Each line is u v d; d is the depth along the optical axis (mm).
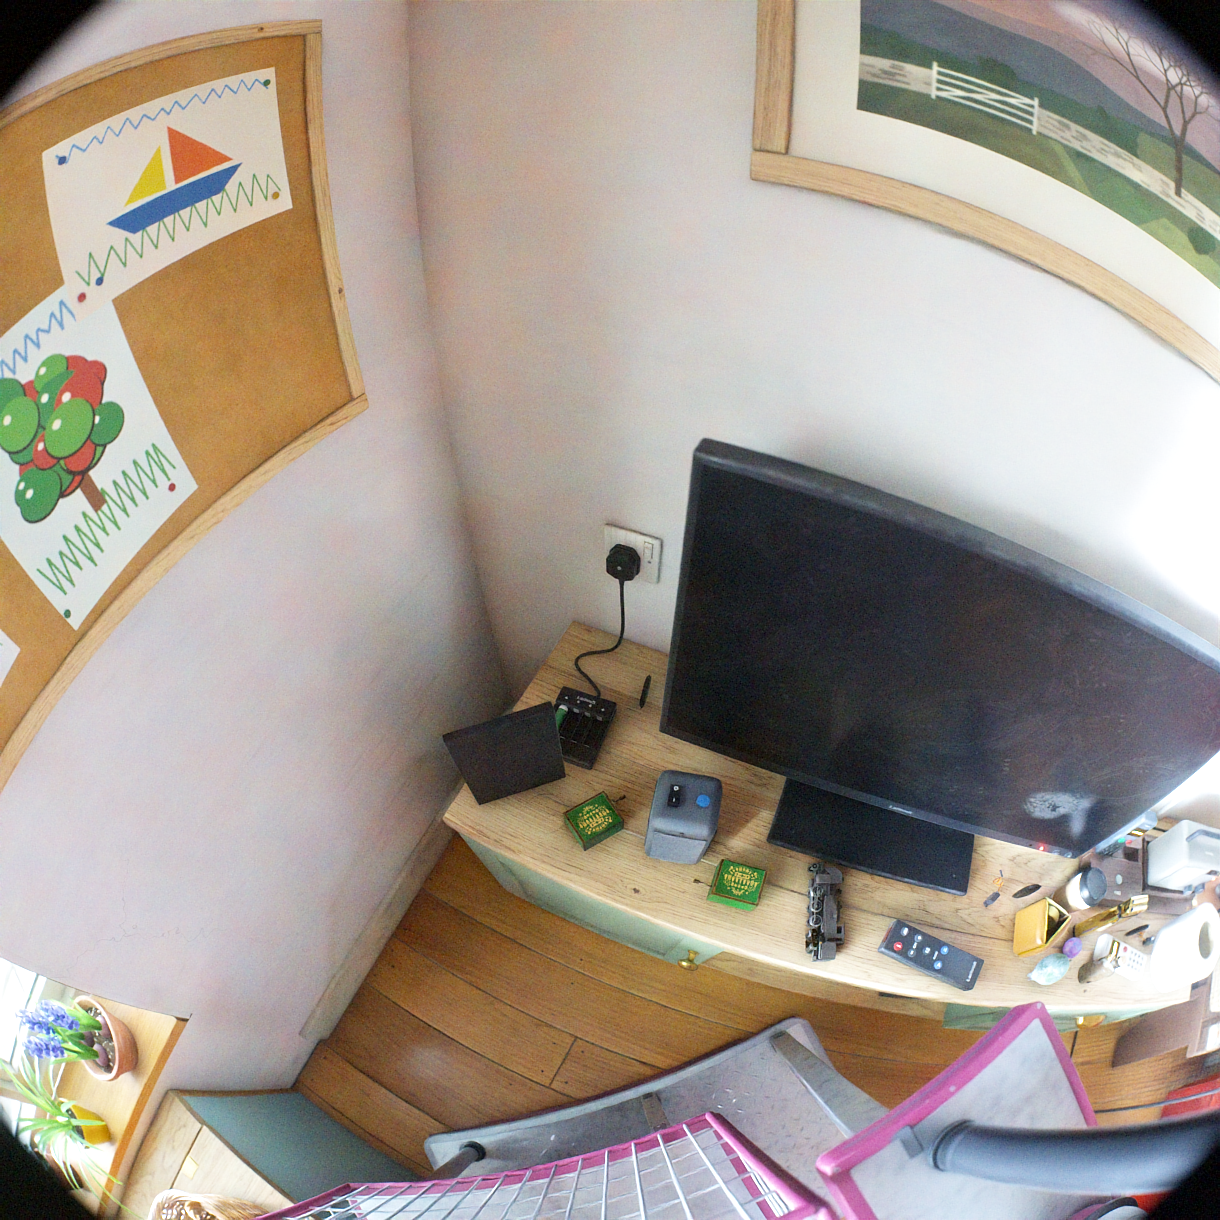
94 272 186
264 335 394
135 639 366
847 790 653
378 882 923
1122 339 283
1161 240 179
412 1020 846
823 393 501
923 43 180
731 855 670
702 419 587
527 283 542
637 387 592
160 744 412
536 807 718
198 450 375
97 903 303
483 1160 542
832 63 237
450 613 942
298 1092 645
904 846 646
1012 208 262
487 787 685
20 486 195
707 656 583
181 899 441
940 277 357
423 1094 720
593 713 794
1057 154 195
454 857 1135
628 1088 693
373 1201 275
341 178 381
